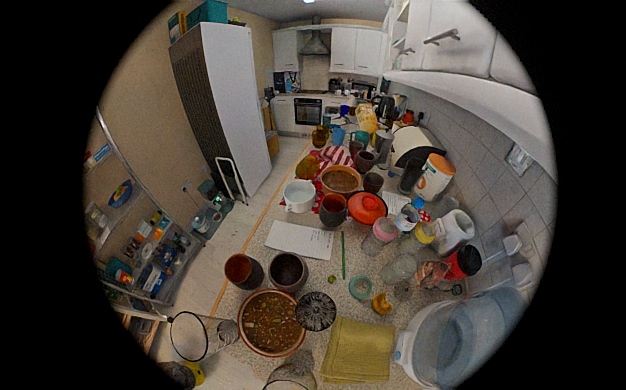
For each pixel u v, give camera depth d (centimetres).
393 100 93.9
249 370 48.7
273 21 141.9
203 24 38.5
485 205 27.5
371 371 14.6
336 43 157.6
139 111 49.1
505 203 19.7
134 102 41.8
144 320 33.5
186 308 70.9
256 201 164.1
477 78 10.0
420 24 21.6
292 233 40.4
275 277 28.7
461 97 14.8
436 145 53.6
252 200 164.9
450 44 13.0
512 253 13.4
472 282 24.1
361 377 13.9
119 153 32.6
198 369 33.2
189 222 125.0
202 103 81.8
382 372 14.0
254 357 17.3
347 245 39.0
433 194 47.3
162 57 45.7
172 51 47.6
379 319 24.6
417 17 21.7
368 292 28.4
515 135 6.2
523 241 11.5
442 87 19.9
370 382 12.9
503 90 6.2
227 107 95.0
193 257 106.9
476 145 32.9
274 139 219.7
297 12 118.9
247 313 21.8
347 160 65.6
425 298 26.4
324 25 136.8
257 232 40.8
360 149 65.2
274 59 192.7
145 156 65.9
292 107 233.3
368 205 40.4
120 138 39.7
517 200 15.7
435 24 14.8
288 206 41.8
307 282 31.6
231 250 119.3
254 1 71.7
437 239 32.7
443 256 32.7
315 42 161.1
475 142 33.3
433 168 43.0
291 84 210.1
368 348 18.8
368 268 34.1
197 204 135.2
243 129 123.2
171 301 69.8
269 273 25.3
